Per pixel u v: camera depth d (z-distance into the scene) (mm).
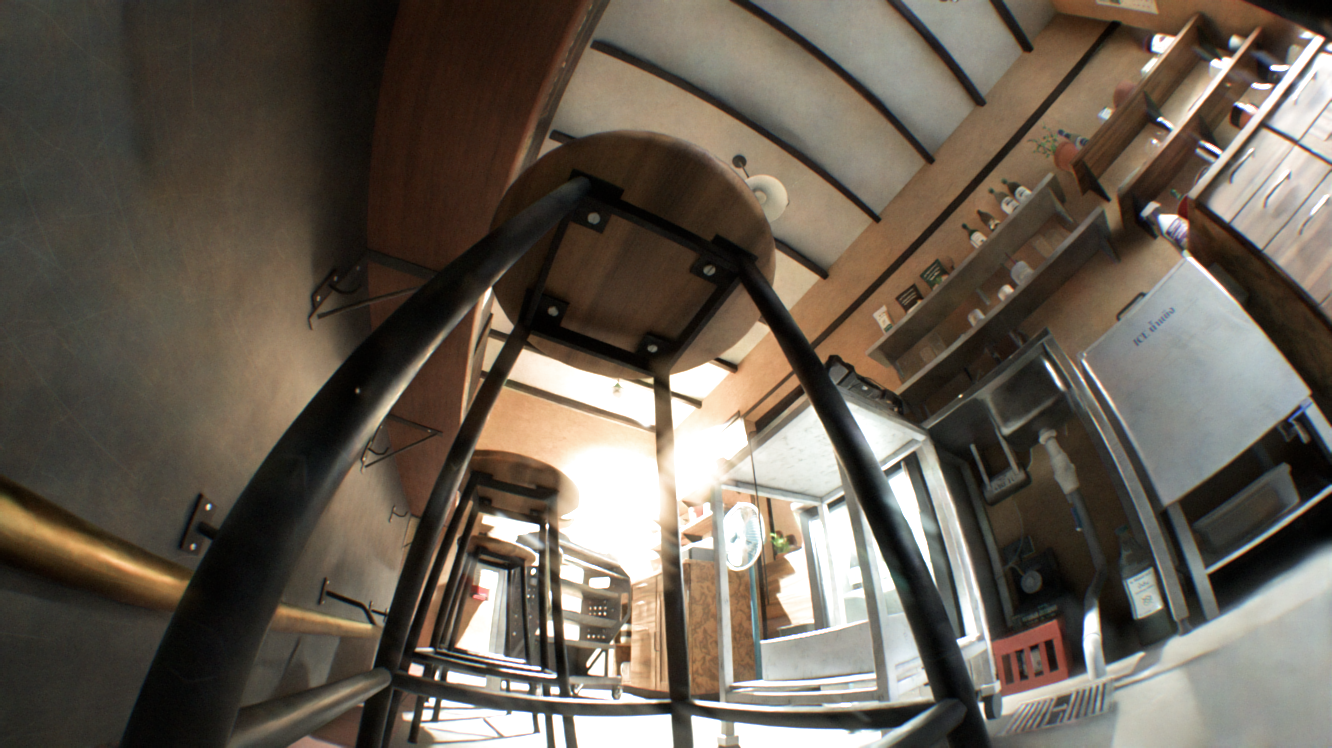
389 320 101
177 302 160
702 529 2982
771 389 2884
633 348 468
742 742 823
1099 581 549
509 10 313
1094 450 816
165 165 91
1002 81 1261
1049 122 1015
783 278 2738
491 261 149
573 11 329
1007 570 1011
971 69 1299
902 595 152
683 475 3749
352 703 101
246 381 316
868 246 2293
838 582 1033
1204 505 361
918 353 1760
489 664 661
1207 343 290
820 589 1301
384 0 229
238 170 183
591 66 1570
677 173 300
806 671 618
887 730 354
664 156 287
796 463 1024
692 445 3777
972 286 1464
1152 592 326
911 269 1910
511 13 318
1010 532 1059
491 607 2494
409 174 489
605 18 1349
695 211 329
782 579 2145
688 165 294
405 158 465
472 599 2453
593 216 320
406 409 1012
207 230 174
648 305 417
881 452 997
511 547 1191
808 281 2748
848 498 612
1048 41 876
